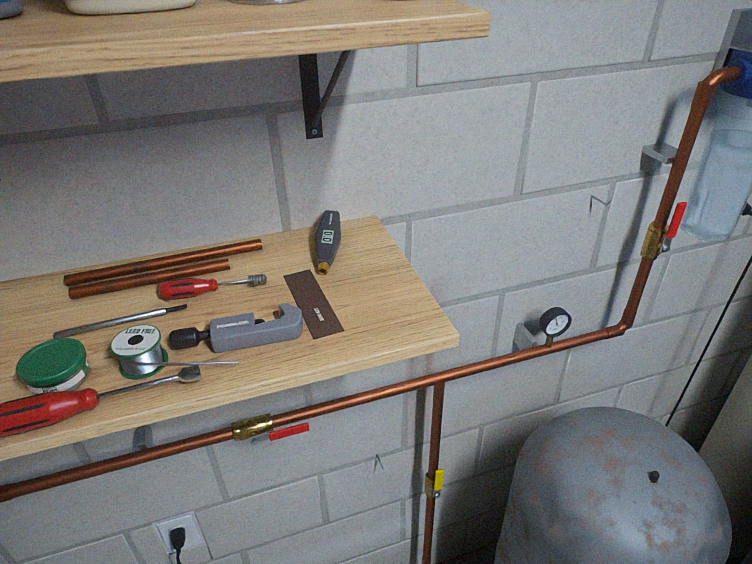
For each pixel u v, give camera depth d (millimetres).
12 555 1021
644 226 1079
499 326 1109
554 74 822
